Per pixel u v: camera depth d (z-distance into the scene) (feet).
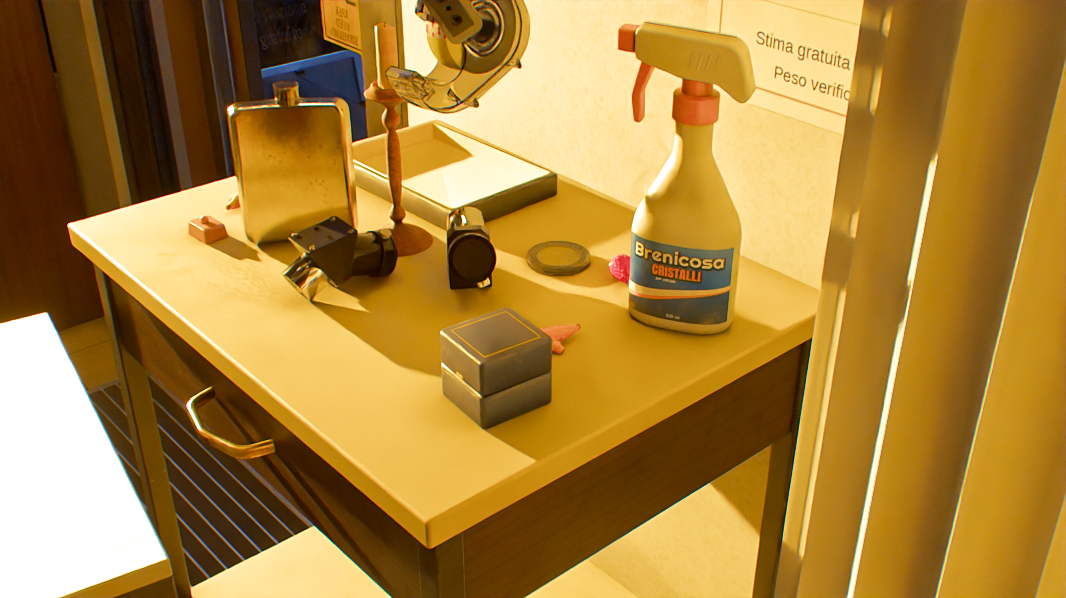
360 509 2.583
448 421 2.527
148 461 3.763
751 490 3.648
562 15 3.573
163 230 3.341
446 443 2.457
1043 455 1.591
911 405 1.663
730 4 2.994
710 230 2.706
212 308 2.949
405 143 3.857
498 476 2.360
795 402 3.141
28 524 2.644
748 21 2.968
